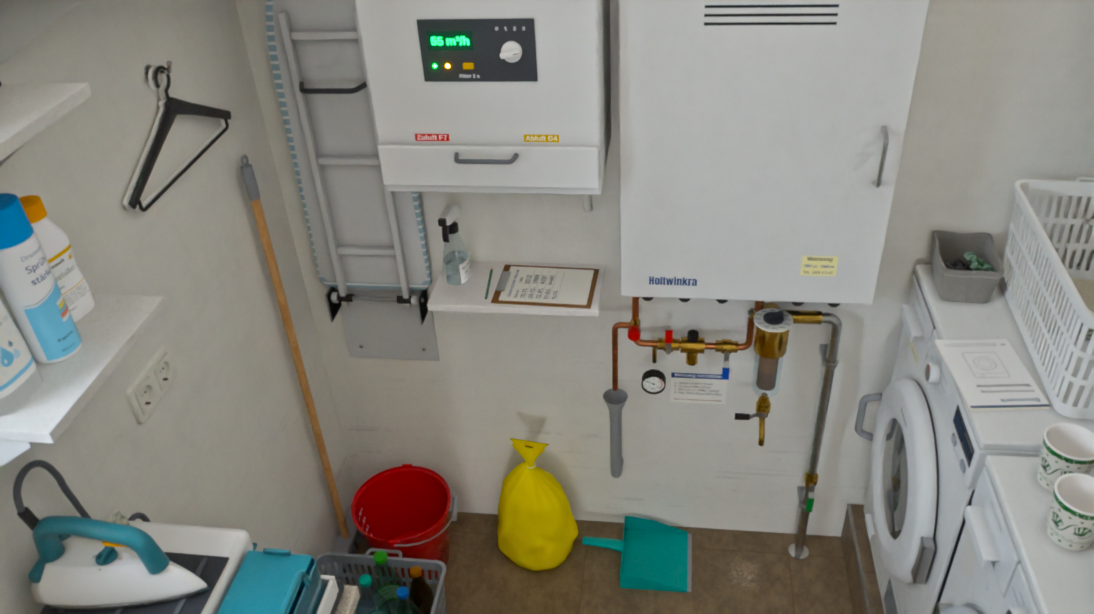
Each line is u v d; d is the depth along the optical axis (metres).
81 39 1.467
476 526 2.805
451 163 1.796
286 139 2.159
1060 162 1.943
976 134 1.932
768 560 2.642
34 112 1.091
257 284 2.133
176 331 1.787
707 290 1.996
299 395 2.399
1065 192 1.896
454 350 2.473
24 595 1.378
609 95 1.940
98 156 1.523
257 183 2.114
